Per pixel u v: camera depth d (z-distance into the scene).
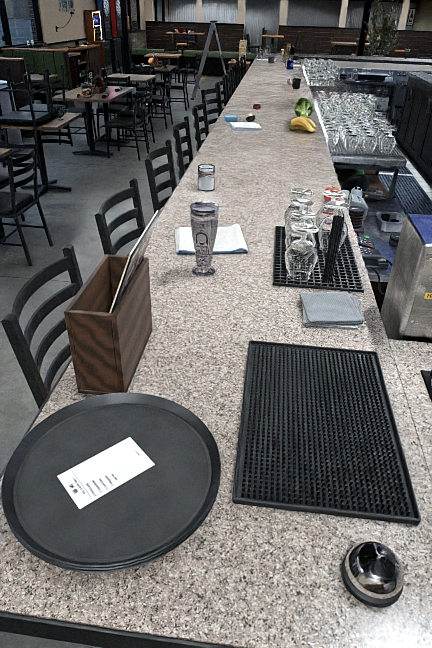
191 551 0.709
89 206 4.923
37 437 0.858
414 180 5.954
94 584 0.664
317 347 1.127
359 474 0.831
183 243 1.587
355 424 0.932
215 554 0.706
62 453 0.832
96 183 5.558
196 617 0.632
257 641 0.609
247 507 0.774
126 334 0.952
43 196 5.146
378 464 0.850
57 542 0.694
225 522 0.751
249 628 0.622
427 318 1.152
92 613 0.632
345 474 0.825
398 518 0.750
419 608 0.647
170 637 0.612
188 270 1.463
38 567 0.682
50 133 5.468
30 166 3.563
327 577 0.681
